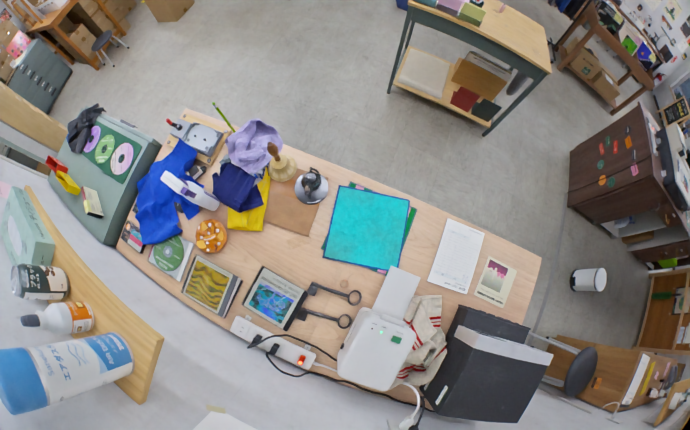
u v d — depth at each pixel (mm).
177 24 2106
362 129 1684
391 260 658
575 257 1387
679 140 431
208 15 2094
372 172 1611
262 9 2052
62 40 1586
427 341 563
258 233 694
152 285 652
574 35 1995
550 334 1268
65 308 203
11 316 150
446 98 1581
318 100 1752
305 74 1814
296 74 1818
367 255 664
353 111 1719
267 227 697
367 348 498
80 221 693
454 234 665
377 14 1970
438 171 1596
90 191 658
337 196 705
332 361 604
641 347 886
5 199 347
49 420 82
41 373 94
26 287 170
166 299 623
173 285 665
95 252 581
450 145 1636
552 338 1245
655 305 940
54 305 190
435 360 554
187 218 705
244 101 1781
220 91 1819
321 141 1674
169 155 762
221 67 1882
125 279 570
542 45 911
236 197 681
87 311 239
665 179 575
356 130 1684
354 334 528
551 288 1354
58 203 663
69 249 280
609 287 1278
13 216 245
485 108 1425
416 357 525
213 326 631
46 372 101
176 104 1820
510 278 626
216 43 1965
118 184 698
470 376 408
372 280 652
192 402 296
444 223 678
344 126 1694
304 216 695
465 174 1584
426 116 1693
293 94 1774
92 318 243
